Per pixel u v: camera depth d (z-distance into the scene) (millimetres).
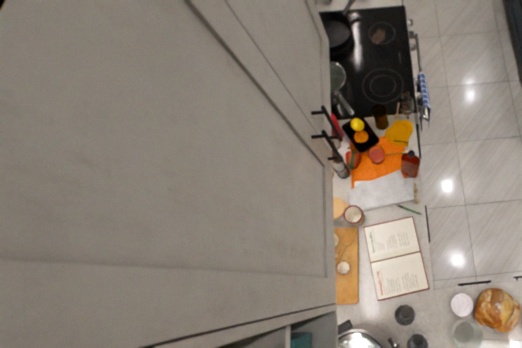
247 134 434
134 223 249
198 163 328
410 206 1349
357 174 1386
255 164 448
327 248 746
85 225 216
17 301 174
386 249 1284
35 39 202
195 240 312
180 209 297
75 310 199
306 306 571
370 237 1299
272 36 562
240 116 421
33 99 197
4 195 178
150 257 260
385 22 1617
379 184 1370
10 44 188
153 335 249
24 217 186
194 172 321
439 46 2689
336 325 753
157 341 252
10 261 172
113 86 248
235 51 415
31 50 199
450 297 1248
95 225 222
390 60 1554
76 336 199
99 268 214
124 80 257
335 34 1590
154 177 272
